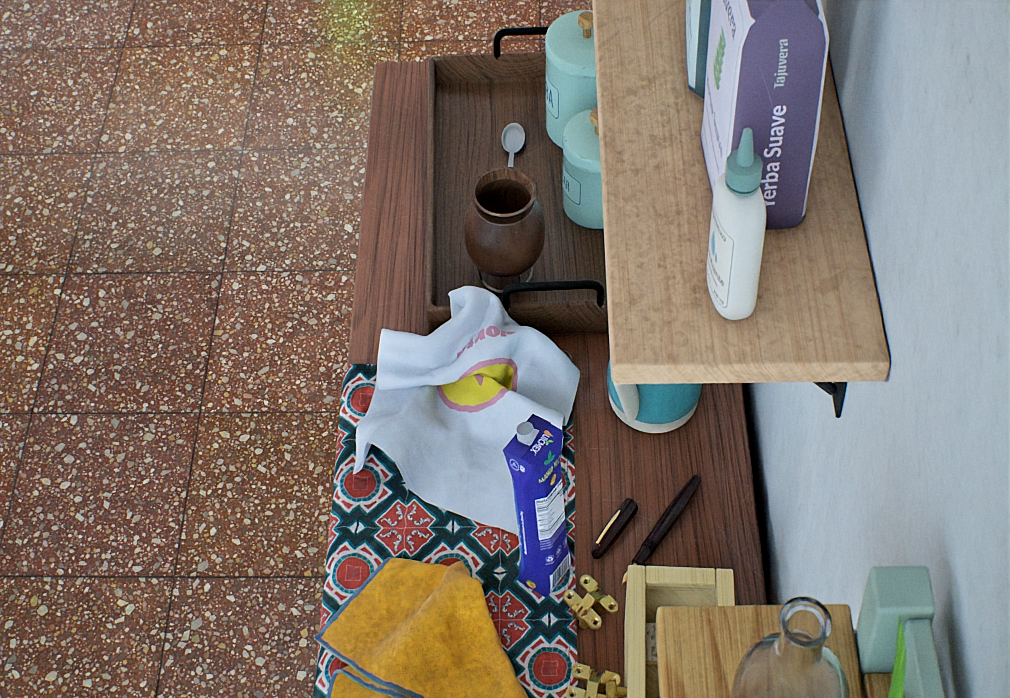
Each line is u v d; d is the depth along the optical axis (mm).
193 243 2939
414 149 1835
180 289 2865
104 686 2347
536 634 1422
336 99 3193
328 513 2545
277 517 2541
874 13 1041
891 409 1004
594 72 1737
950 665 861
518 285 1597
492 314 1581
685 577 1368
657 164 1116
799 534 1353
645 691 1299
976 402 810
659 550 1478
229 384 2720
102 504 2561
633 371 1002
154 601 2442
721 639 884
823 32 969
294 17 3366
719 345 1008
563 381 1582
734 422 1573
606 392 1600
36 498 2570
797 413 1361
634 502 1493
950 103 855
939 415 884
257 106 3183
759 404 1587
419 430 1534
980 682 802
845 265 1051
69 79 3251
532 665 1401
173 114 3173
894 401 995
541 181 1787
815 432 1275
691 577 1368
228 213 2988
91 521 2540
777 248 1062
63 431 2659
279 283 2870
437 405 1587
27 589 2458
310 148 3100
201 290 2862
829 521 1216
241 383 2721
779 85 990
